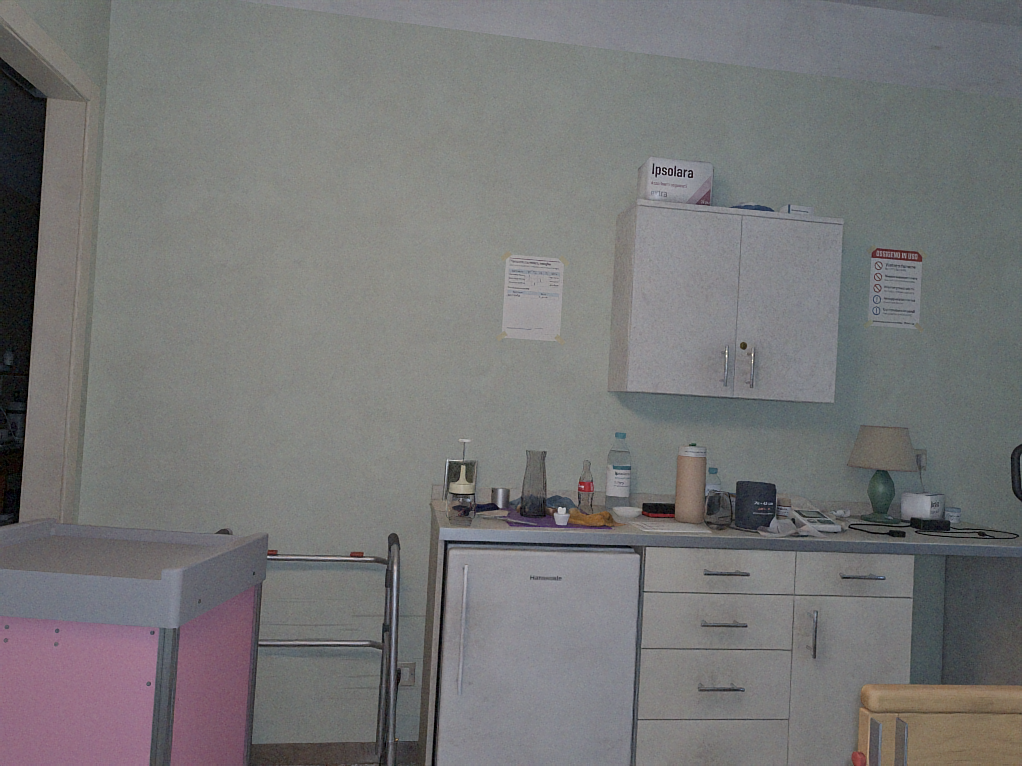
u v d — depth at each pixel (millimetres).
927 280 2949
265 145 2585
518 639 2079
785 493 2722
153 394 2522
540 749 2084
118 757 1477
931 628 2933
